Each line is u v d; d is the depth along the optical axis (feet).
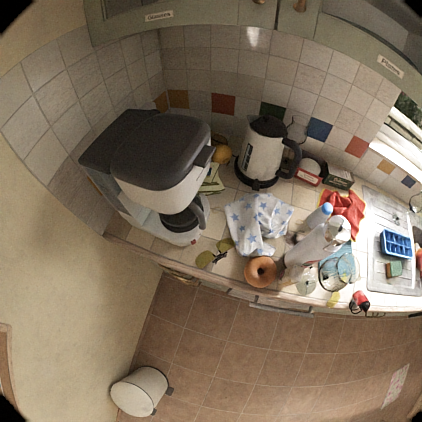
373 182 2.267
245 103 2.077
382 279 1.613
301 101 1.775
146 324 3.792
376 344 3.230
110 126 1.136
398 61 0.338
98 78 1.036
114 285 2.301
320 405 2.508
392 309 1.387
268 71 1.587
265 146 1.686
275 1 0.405
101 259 1.928
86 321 1.660
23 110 0.513
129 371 3.003
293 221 1.976
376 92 1.171
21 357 0.474
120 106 1.487
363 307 1.345
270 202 2.067
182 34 1.355
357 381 2.686
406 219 2.025
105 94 1.217
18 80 0.338
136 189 0.993
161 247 1.821
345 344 3.468
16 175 0.655
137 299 3.167
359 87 1.251
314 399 2.682
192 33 1.333
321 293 1.600
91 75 0.946
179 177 0.932
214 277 1.697
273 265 1.624
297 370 3.280
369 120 1.519
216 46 1.455
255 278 1.568
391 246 1.784
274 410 2.661
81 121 1.101
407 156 1.820
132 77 1.429
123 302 2.628
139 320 3.407
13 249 0.694
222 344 3.741
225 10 0.526
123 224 1.927
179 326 3.933
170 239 1.723
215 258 1.787
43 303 0.989
